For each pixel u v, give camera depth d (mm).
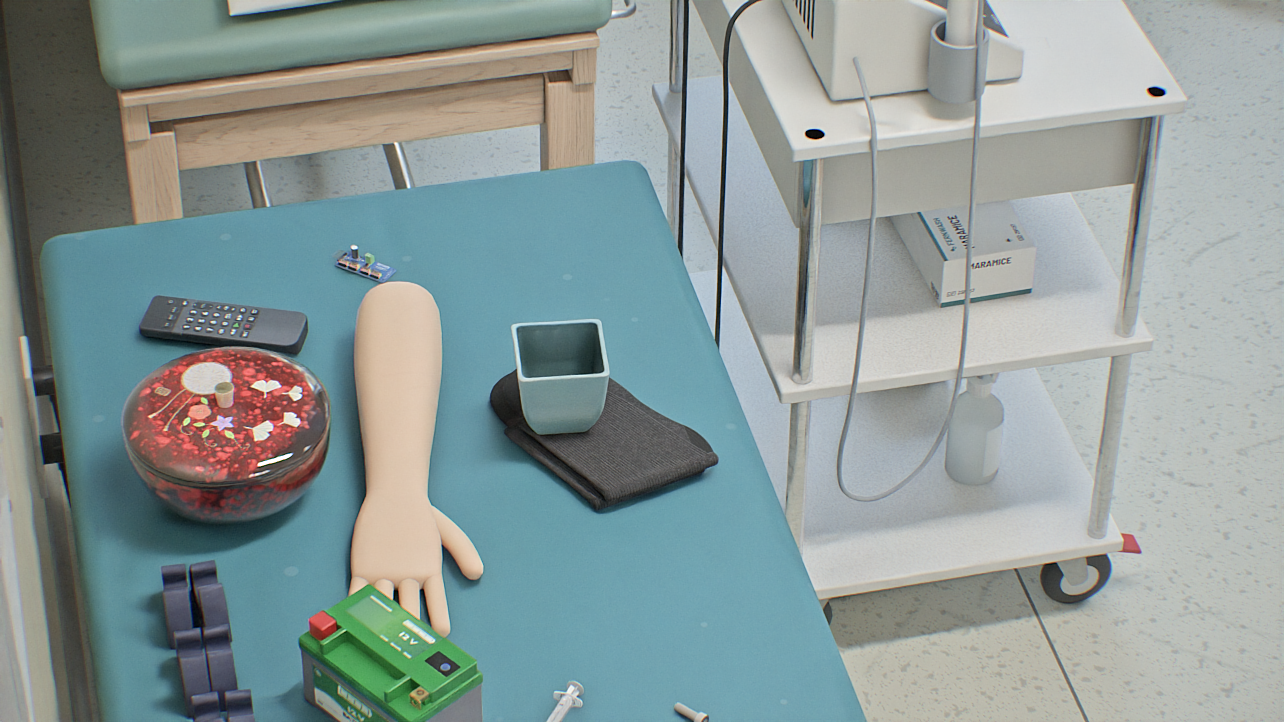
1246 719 3716
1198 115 4719
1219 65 4828
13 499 2428
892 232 3715
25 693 1628
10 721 1422
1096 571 3840
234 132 3738
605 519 2958
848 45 3277
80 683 3753
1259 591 3892
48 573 3412
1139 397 4191
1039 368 4239
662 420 3040
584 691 2778
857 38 3274
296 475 2890
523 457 3028
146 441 2882
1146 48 3420
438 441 3046
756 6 3480
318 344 3163
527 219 3331
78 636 3820
